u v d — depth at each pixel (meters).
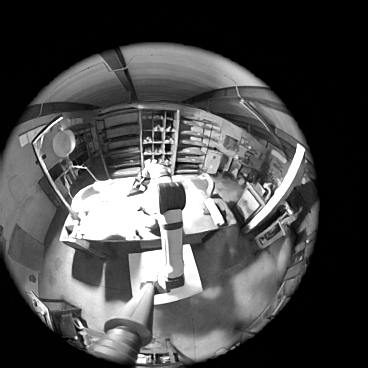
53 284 0.556
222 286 0.873
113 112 1.245
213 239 1.473
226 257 1.209
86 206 0.549
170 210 0.185
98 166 3.513
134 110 1.300
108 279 1.010
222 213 0.787
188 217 0.788
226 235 1.500
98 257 1.227
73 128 1.653
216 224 0.706
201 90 1.048
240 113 1.402
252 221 1.220
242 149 2.380
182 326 0.494
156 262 0.559
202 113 1.631
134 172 2.548
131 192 0.577
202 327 0.403
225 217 0.779
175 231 0.196
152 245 1.191
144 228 0.718
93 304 0.642
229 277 0.949
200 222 0.752
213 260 1.215
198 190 1.037
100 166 3.487
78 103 0.971
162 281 0.249
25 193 0.595
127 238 0.656
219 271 1.067
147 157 2.541
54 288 0.505
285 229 0.467
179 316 0.641
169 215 0.188
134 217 0.783
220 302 0.677
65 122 1.304
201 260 1.243
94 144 3.892
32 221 0.814
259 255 1.031
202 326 0.419
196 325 0.463
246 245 1.278
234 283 0.843
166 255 0.215
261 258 0.964
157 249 1.215
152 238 0.664
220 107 1.860
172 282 0.238
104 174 2.957
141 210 0.834
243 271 0.939
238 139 2.085
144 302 0.099
